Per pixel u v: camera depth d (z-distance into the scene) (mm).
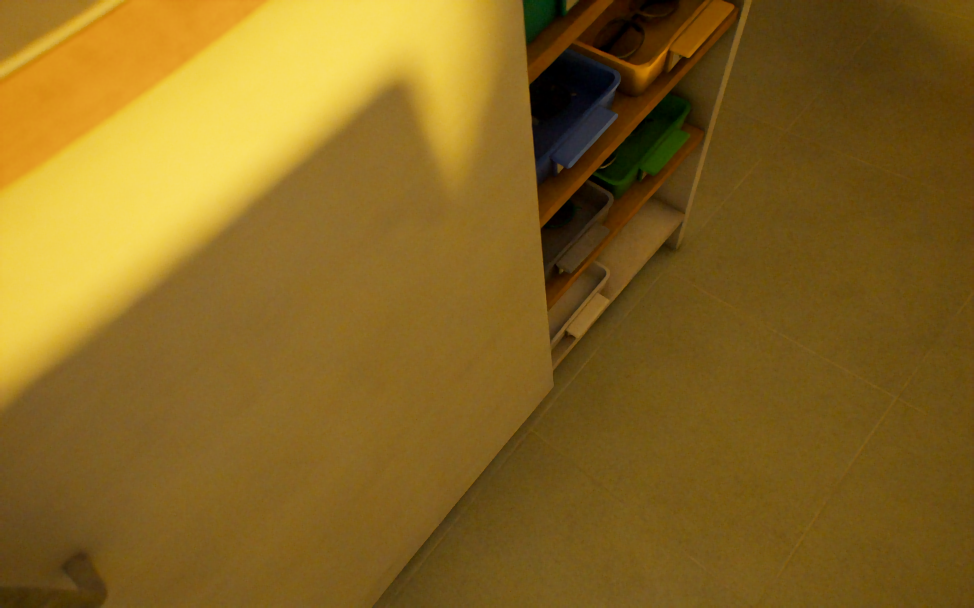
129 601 426
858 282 1101
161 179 271
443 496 841
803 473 969
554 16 487
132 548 397
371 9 306
